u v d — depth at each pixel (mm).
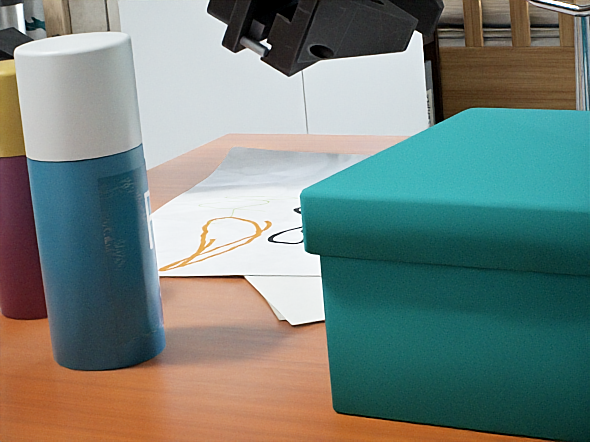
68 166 535
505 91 3747
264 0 711
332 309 485
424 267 464
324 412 497
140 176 549
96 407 519
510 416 463
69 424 506
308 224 477
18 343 591
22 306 618
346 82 2624
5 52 1239
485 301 457
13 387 544
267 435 483
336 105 2593
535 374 454
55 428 503
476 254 450
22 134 600
